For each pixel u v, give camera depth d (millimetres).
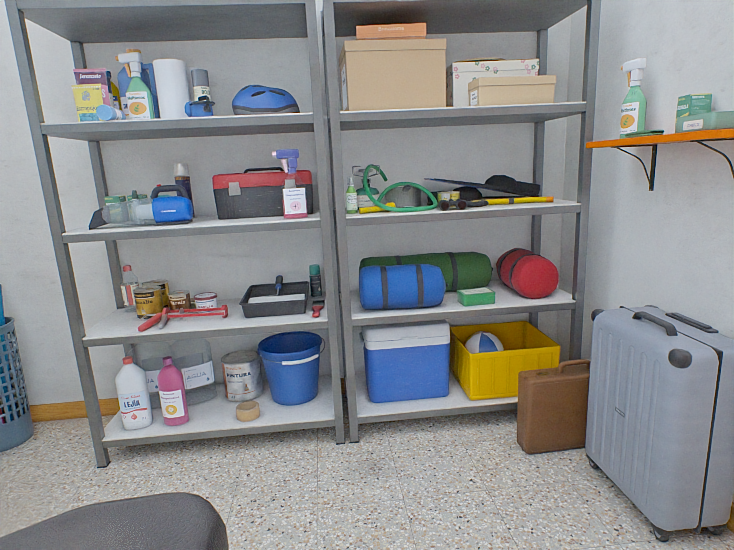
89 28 1805
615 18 1868
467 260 2189
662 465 1372
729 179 1400
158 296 2042
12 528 1630
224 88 2108
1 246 2164
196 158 2162
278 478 1825
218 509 1673
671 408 1324
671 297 1669
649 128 1720
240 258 2281
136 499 258
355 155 2227
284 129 1960
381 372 2079
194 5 1616
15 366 2290
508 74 1929
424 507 1632
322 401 2157
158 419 2069
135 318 2056
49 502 1753
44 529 237
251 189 1953
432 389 2123
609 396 1603
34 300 2231
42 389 2328
